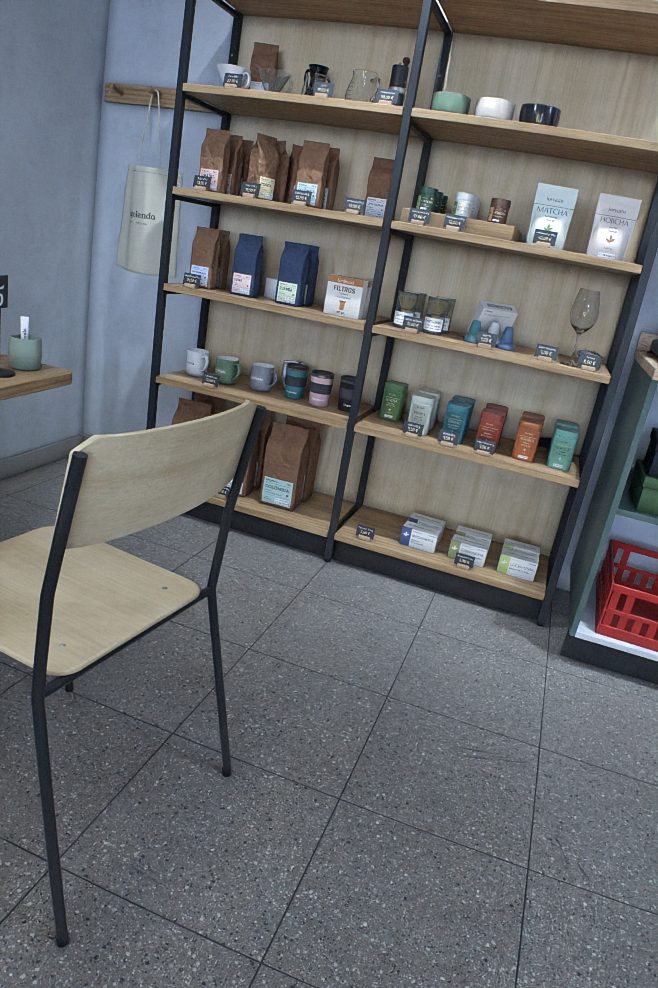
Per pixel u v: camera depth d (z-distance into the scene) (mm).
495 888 1266
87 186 2692
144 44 2511
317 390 2416
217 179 2271
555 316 2317
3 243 2370
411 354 2512
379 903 1197
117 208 2736
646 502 1913
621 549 2464
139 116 2598
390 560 2431
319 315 2219
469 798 1481
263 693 1709
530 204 2242
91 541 887
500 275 2336
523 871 1313
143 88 2539
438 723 1711
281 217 2521
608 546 2476
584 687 1973
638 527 2423
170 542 2408
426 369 2510
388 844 1327
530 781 1562
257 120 2448
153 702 1605
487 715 1774
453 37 2170
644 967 1147
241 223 2576
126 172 2680
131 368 2924
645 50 1976
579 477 2142
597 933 1201
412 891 1232
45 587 852
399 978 1069
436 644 2066
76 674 984
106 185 2723
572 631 2039
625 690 1991
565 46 2077
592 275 2243
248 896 1168
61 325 2776
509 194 2254
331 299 2269
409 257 2401
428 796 1467
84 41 2447
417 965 1095
